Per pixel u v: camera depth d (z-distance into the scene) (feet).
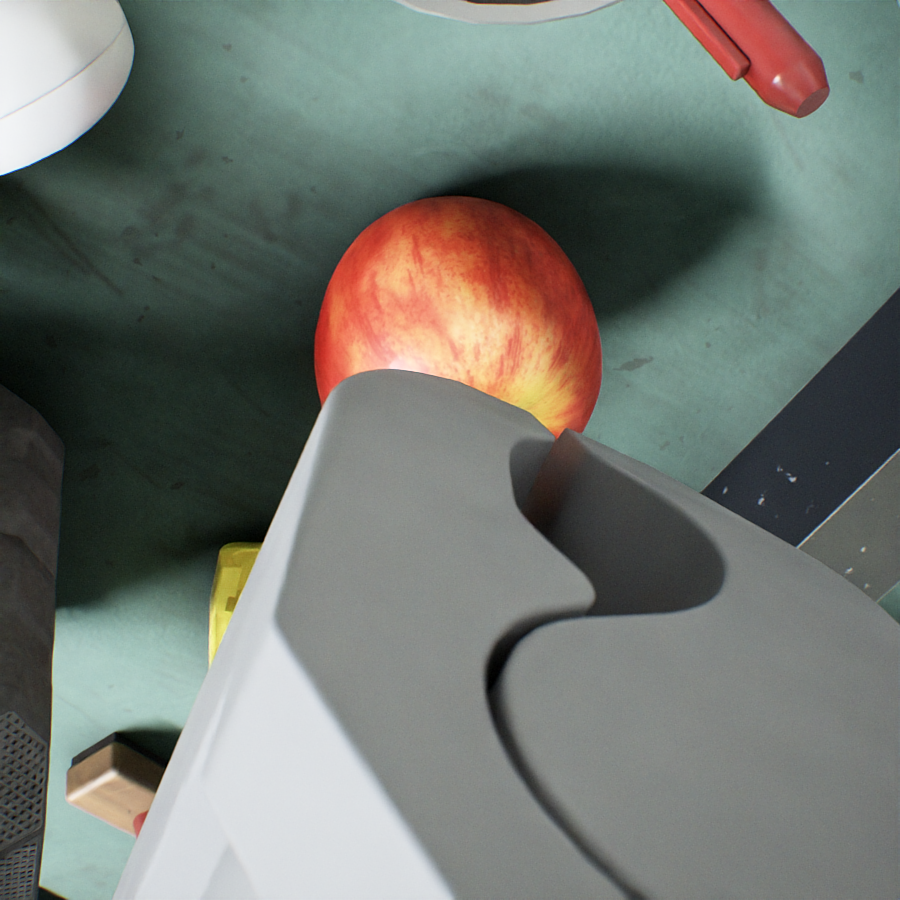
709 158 1.056
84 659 1.328
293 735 0.250
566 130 1.019
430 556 0.323
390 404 0.416
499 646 0.310
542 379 0.924
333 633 0.268
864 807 0.299
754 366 1.215
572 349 0.937
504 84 0.983
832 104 1.039
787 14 0.979
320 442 0.369
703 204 1.085
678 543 0.459
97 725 1.402
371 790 0.229
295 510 0.339
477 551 0.338
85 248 1.014
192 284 1.054
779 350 1.207
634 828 0.250
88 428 1.132
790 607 0.403
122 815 1.420
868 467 1.139
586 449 0.531
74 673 1.340
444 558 0.325
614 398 1.212
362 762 0.233
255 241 1.038
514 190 1.047
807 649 0.377
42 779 0.811
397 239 0.944
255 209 1.019
